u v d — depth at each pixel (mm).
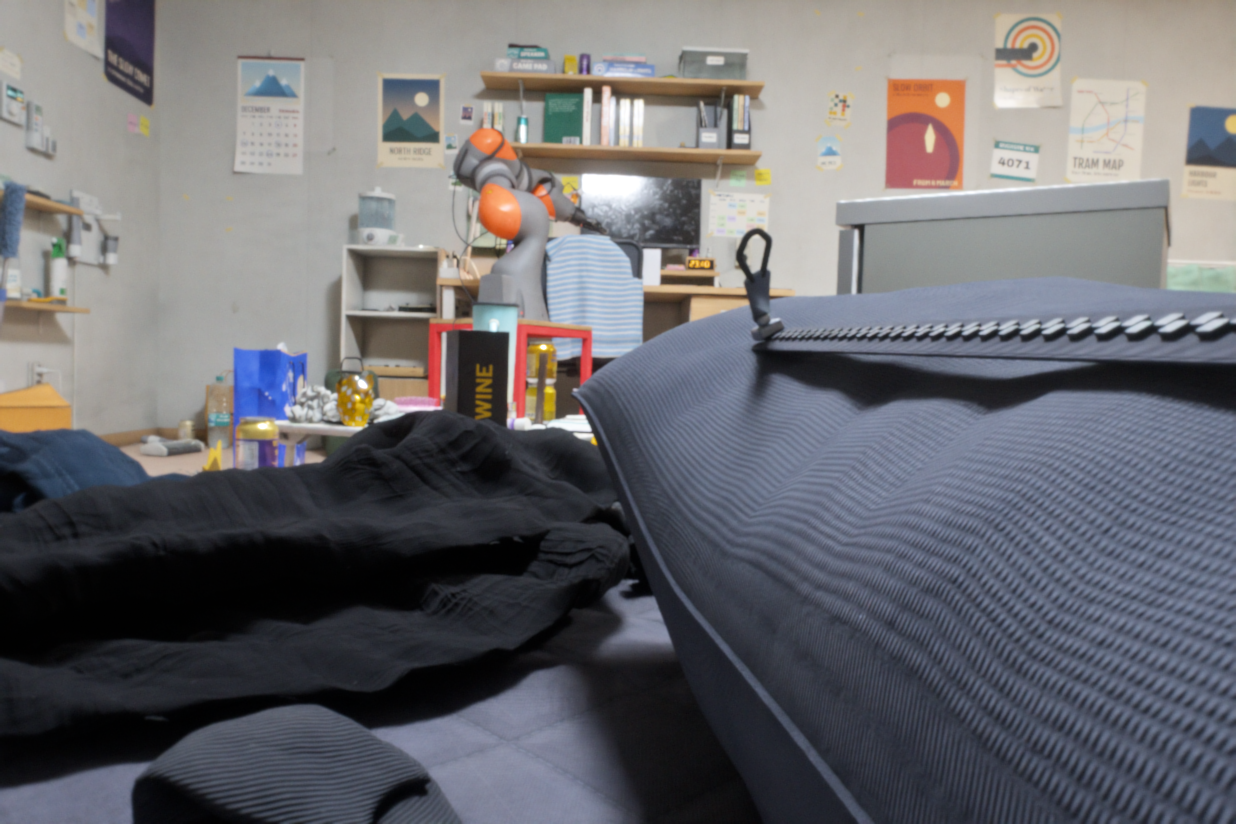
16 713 289
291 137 4138
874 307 321
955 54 4155
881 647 135
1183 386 123
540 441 590
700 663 242
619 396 390
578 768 304
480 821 260
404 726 333
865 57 4151
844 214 2053
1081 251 1804
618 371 414
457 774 294
